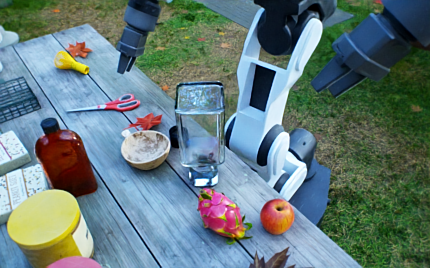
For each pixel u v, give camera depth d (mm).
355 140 2009
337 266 686
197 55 2782
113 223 772
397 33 472
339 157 1925
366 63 488
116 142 965
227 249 719
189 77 2550
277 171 1147
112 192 836
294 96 2338
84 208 804
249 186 839
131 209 798
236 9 3408
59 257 632
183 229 756
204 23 3207
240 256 706
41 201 657
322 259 697
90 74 1226
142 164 832
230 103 2304
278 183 1356
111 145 957
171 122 1022
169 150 936
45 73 1238
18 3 3587
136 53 996
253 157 1100
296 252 710
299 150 1484
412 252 1498
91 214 791
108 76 1213
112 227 765
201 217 725
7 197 790
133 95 1126
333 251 709
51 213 637
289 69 951
